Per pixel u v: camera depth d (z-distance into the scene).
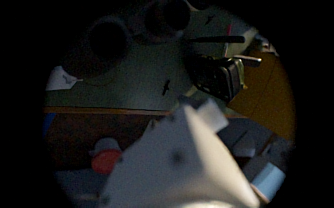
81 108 0.243
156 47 0.257
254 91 0.419
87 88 0.230
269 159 1.893
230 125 1.740
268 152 1.832
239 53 0.396
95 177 1.158
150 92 0.308
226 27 0.313
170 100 0.353
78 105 0.236
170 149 0.051
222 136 1.713
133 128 1.343
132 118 1.271
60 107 0.218
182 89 0.355
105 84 0.244
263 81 0.388
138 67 0.261
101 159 1.058
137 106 0.310
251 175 2.165
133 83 0.275
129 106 0.299
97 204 0.924
